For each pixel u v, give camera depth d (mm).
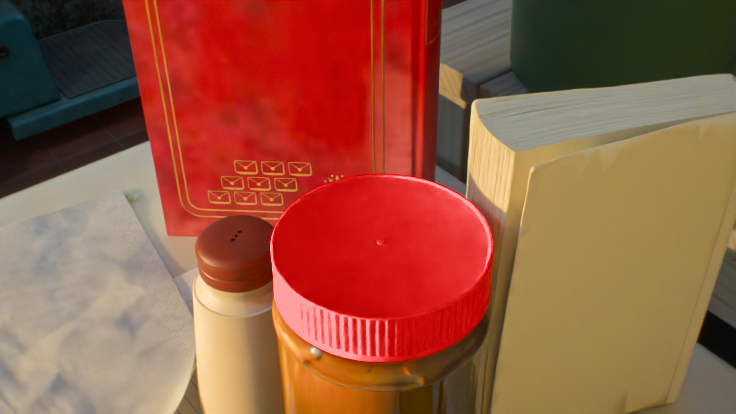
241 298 396
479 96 659
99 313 513
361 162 523
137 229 575
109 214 587
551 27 594
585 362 411
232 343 405
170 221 563
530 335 385
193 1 469
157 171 540
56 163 2117
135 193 608
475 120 348
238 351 407
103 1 2655
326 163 525
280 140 518
